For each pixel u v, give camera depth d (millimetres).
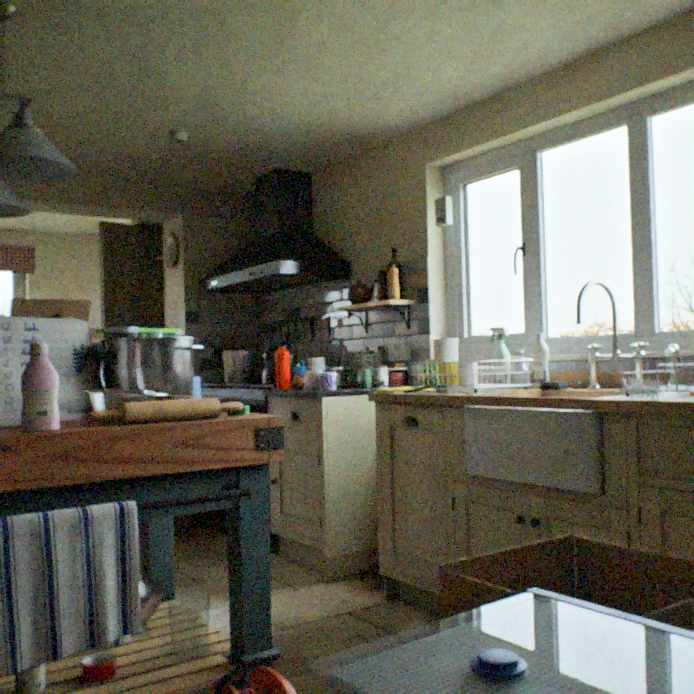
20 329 1952
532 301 3406
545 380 3083
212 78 3141
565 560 1314
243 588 2014
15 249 6706
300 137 3992
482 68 3115
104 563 1721
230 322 5150
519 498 2563
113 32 2684
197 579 3647
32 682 1897
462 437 2793
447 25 2706
